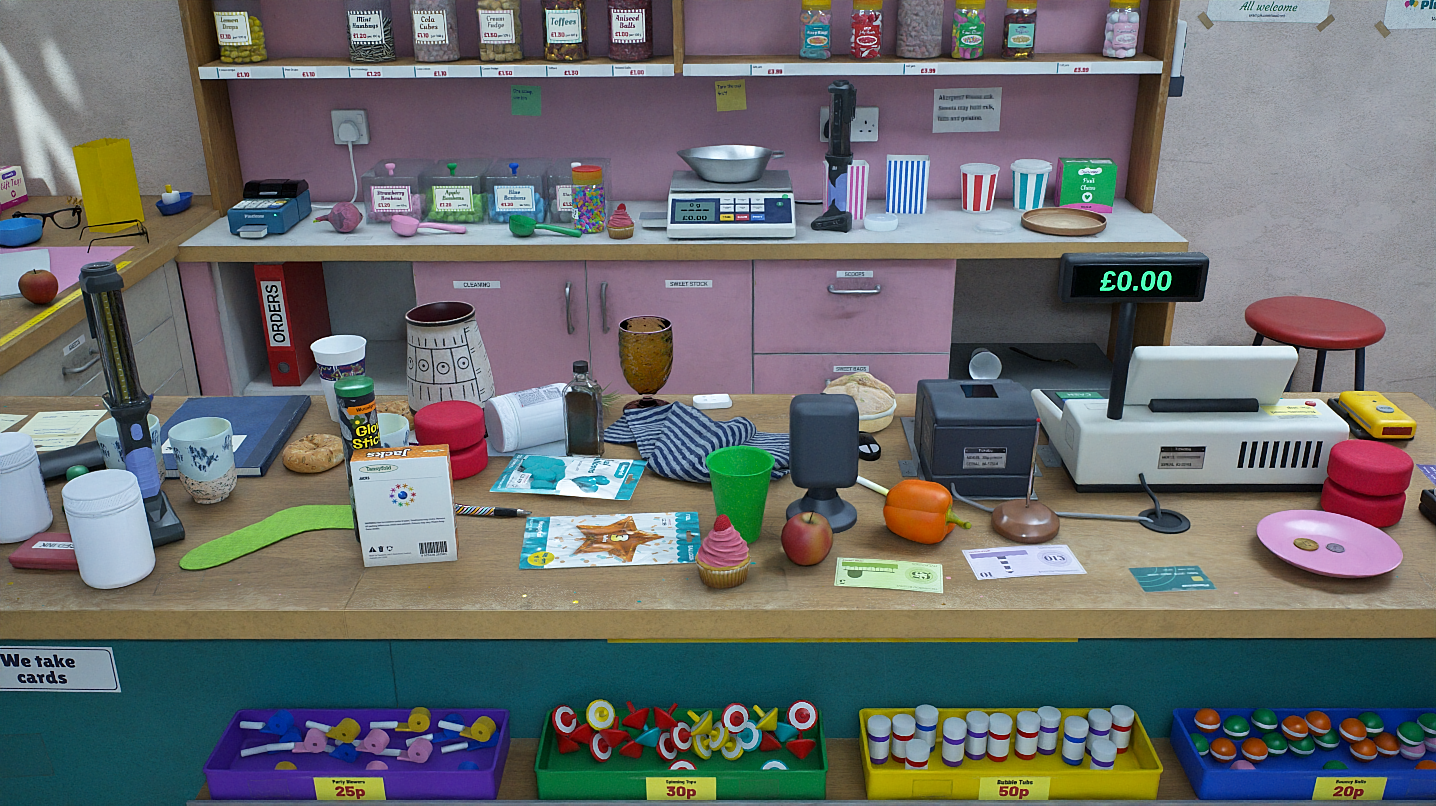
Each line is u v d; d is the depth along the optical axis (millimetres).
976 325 3396
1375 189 3240
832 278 2915
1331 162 3213
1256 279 3339
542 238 2923
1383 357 3424
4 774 1683
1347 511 1567
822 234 2939
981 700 1622
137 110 3184
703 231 2883
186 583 1461
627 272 2913
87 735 1656
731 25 3080
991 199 3100
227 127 3149
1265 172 3224
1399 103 3152
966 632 1409
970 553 1512
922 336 2970
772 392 3031
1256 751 1572
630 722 1580
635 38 2965
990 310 3379
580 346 2987
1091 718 1582
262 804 1521
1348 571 1460
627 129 3183
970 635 1411
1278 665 1597
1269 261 3318
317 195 3258
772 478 1689
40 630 1418
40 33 3110
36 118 3194
